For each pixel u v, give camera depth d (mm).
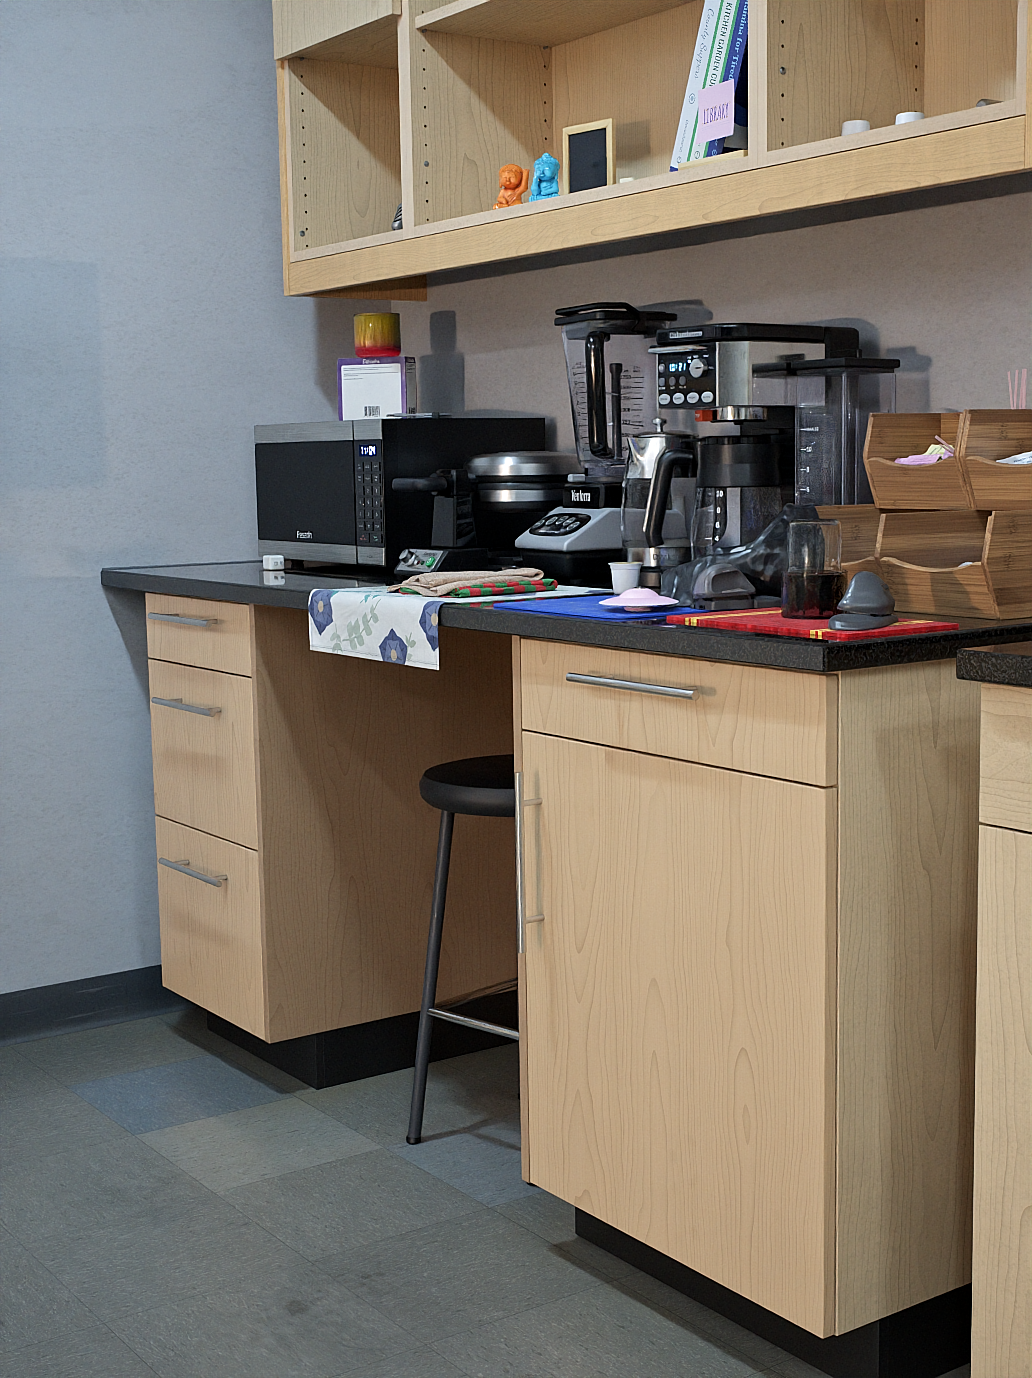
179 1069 3397
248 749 3169
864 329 2792
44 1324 2399
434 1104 3189
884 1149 2125
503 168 3035
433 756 3344
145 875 3696
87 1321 2405
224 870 3292
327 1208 2754
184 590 3267
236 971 3288
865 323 2789
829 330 2688
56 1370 2276
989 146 2170
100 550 3576
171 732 3427
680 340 2647
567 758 2404
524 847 2448
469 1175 2871
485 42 3264
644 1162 2345
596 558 2954
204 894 3371
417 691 3311
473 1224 2688
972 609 2227
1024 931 1881
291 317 3765
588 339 2901
